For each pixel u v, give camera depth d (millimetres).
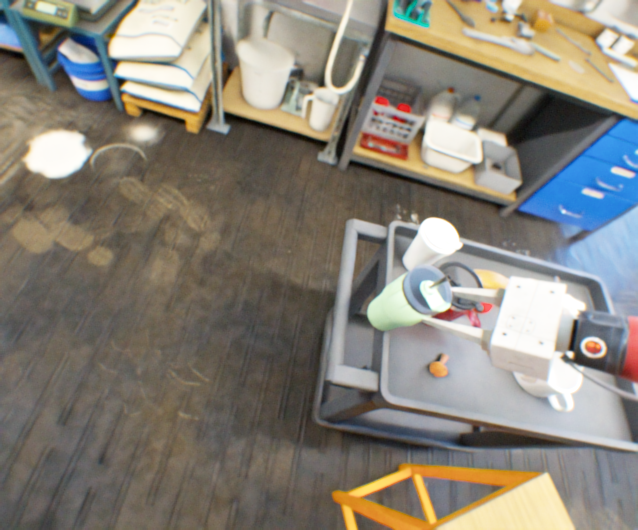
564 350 476
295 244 1786
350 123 2165
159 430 1248
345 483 1305
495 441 1133
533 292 525
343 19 1422
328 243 1839
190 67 1759
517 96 2174
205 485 1200
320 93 1989
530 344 467
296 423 1369
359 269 1804
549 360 448
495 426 719
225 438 1285
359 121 1822
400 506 1311
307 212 1909
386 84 2236
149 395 1295
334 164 2147
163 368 1352
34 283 1392
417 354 775
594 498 1502
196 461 1228
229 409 1336
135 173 1767
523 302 518
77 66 1759
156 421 1259
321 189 2018
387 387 721
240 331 1497
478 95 2208
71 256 1481
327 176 2082
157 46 1614
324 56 2140
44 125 1779
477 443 1215
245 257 1680
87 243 1526
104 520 1093
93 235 1551
